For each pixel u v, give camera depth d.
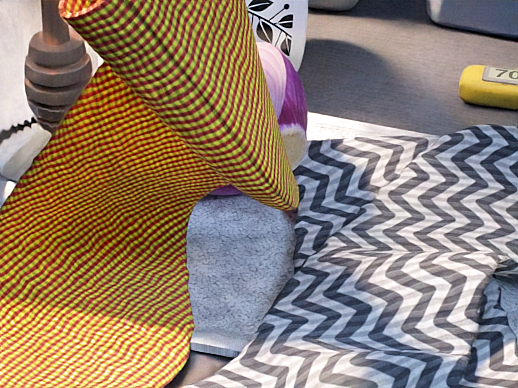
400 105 0.726
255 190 0.480
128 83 0.443
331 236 0.601
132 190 0.578
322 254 0.587
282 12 0.699
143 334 0.553
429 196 0.622
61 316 0.564
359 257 0.574
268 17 0.699
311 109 0.722
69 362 0.544
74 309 0.567
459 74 0.756
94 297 0.573
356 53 0.775
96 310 0.566
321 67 0.761
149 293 0.575
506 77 0.722
